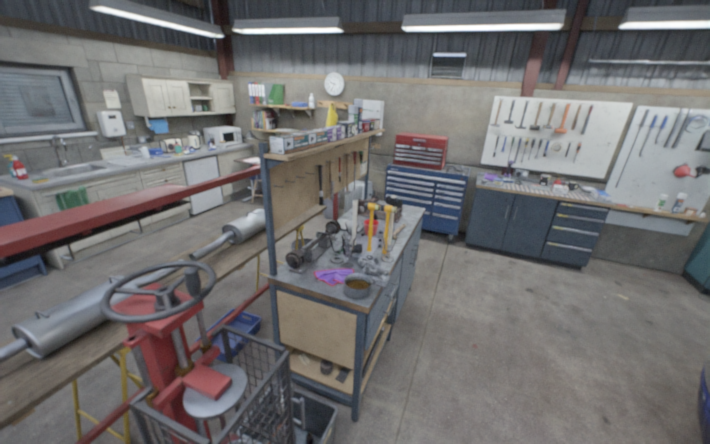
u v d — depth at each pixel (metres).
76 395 1.545
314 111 4.593
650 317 2.839
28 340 1.172
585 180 3.626
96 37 3.477
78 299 1.320
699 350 2.480
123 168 3.362
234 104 5.041
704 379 1.893
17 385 1.096
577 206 3.261
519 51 3.562
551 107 3.450
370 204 1.785
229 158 4.819
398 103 4.094
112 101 3.640
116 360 1.705
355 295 1.456
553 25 2.814
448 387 2.039
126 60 3.699
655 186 3.360
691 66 3.085
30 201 2.758
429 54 3.920
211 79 4.506
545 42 3.289
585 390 2.075
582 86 3.404
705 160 3.129
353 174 2.436
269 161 1.364
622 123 3.268
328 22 3.443
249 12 4.639
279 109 4.804
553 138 3.551
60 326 1.213
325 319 1.574
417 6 3.778
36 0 3.030
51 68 3.151
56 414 1.742
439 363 2.219
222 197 4.921
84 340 1.300
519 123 3.624
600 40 3.267
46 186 2.767
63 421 1.708
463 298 2.956
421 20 3.097
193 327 2.417
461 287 3.126
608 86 3.322
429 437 1.734
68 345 1.271
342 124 1.912
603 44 3.270
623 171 3.418
